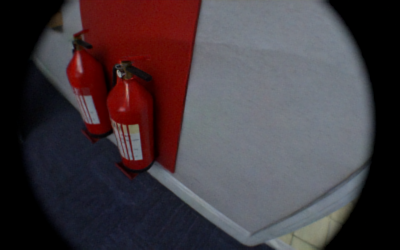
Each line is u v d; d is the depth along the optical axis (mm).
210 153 631
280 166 469
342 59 259
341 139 329
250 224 742
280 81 351
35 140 1087
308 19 260
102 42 641
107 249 730
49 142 1109
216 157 622
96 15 573
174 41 439
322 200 416
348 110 293
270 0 279
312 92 322
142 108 517
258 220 685
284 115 386
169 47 460
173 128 661
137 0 432
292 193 494
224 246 847
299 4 255
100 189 956
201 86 487
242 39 351
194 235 869
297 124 377
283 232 610
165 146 780
